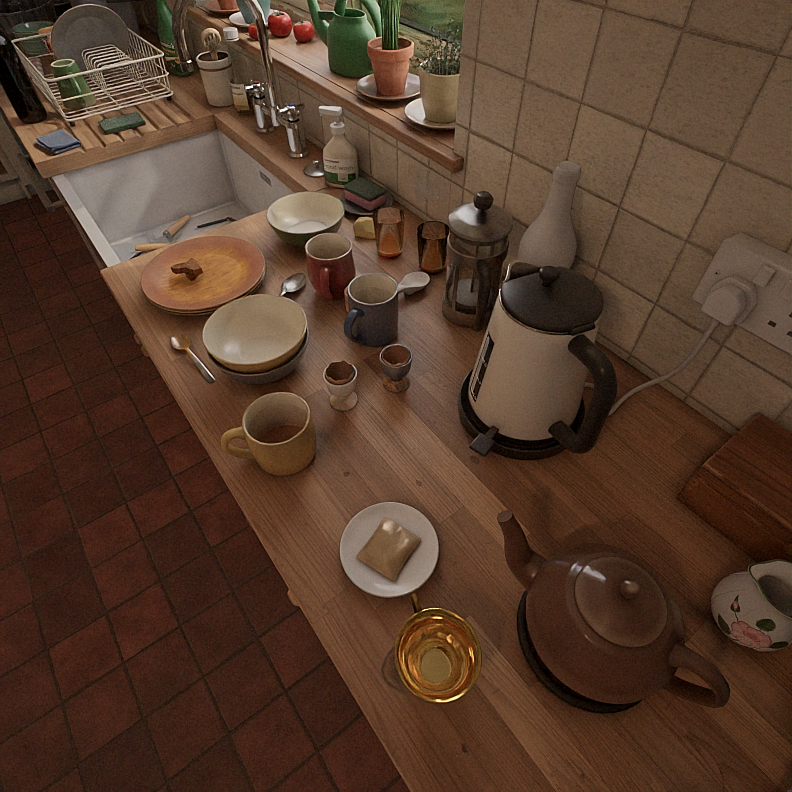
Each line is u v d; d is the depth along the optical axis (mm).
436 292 938
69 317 2278
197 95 1549
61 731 1278
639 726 505
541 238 711
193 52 1720
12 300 2359
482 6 729
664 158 622
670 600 474
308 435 659
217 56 1402
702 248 636
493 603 583
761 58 501
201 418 758
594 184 717
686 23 539
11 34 1856
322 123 1247
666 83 581
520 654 548
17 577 1530
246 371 736
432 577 602
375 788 1198
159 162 1458
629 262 730
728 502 598
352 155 1125
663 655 448
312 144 1329
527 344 582
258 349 806
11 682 1350
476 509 658
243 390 792
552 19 655
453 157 905
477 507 660
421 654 536
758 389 662
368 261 1002
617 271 753
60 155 1307
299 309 792
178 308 869
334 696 1320
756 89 516
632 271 733
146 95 1561
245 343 815
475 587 594
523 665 541
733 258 578
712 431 732
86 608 1469
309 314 904
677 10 540
